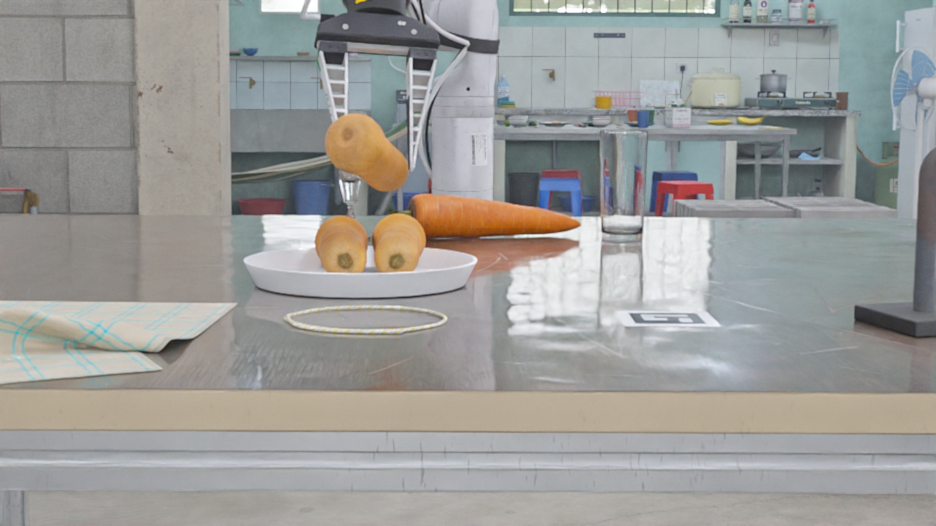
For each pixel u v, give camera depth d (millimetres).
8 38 4466
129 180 4531
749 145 11062
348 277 1408
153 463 1028
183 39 4441
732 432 1007
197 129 4475
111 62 4486
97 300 1401
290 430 1005
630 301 1414
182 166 4487
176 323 1263
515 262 1714
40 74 4483
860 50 11147
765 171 11232
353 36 1521
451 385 1019
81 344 1151
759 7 10961
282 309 1352
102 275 1580
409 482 1020
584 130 8694
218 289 1479
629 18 11056
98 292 1454
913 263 1725
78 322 1117
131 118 4508
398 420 1004
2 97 4487
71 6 4461
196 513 3469
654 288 1504
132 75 4493
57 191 4527
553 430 1006
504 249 1846
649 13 11106
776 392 1004
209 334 1217
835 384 1029
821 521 3434
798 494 3658
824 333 1239
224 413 1003
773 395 1003
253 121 10569
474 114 2163
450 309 1358
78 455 1027
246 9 10946
